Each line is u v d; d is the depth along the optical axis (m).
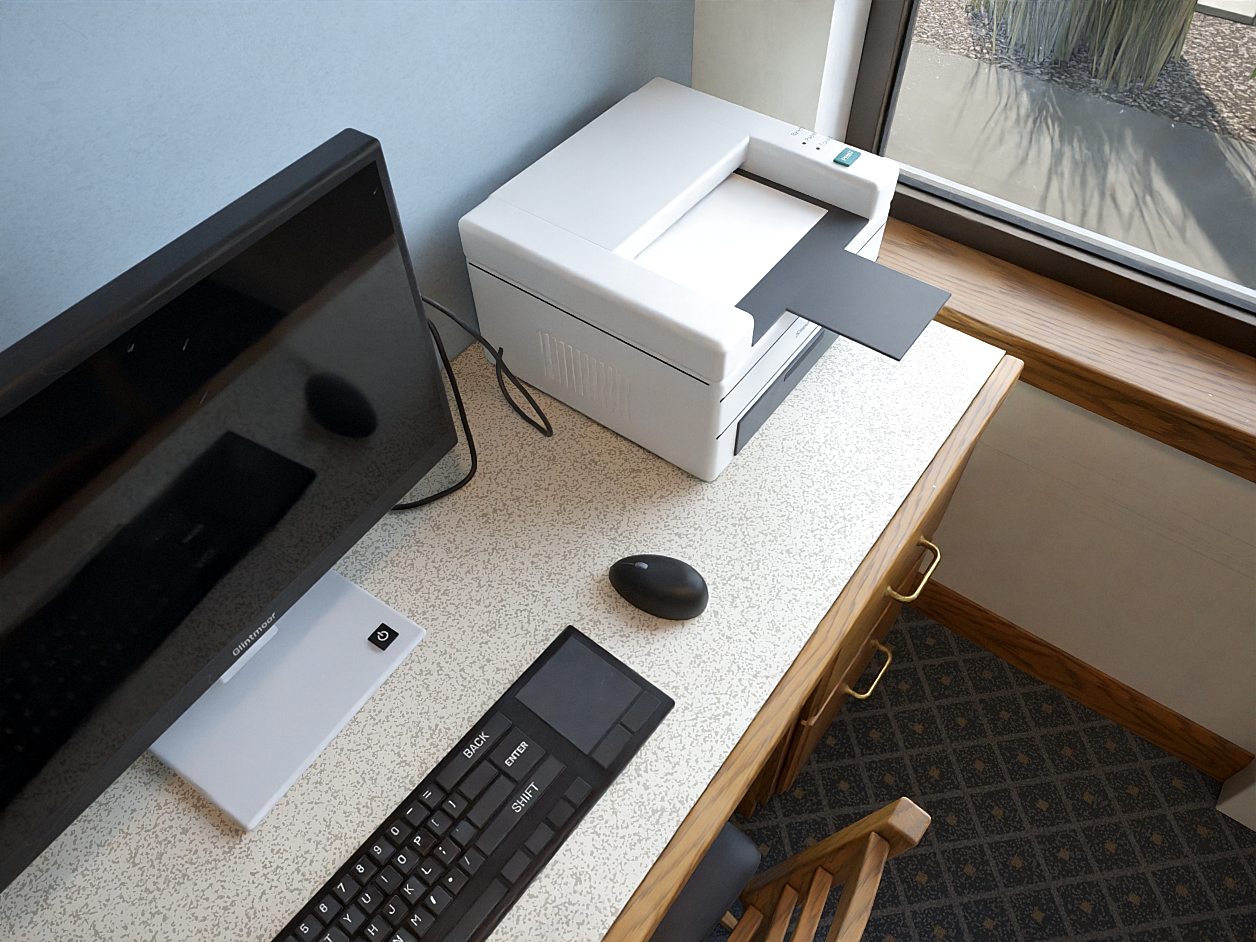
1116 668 1.523
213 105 0.703
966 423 1.034
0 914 0.725
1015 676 1.655
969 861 1.457
